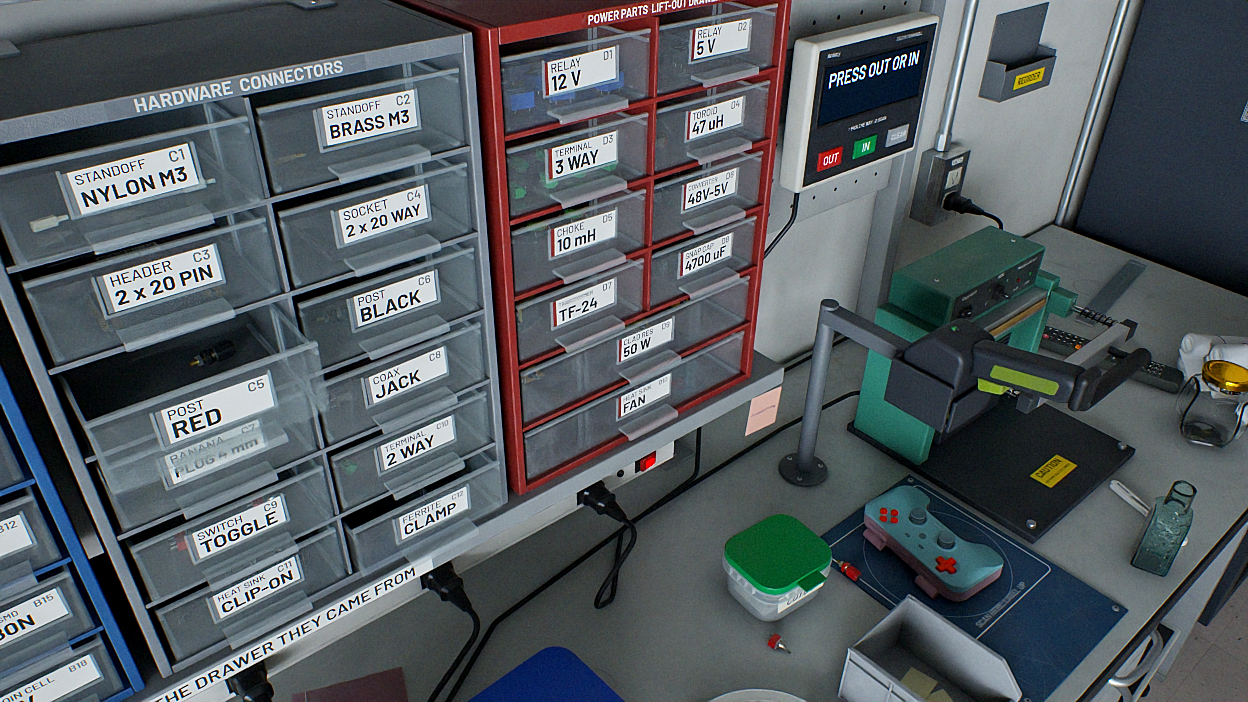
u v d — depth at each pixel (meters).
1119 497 1.170
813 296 1.409
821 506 1.150
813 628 0.988
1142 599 1.026
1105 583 1.046
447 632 0.977
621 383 0.855
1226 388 1.208
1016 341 1.290
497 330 0.746
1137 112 1.711
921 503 1.100
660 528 1.114
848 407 1.326
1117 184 1.788
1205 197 1.670
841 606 1.015
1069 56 1.613
